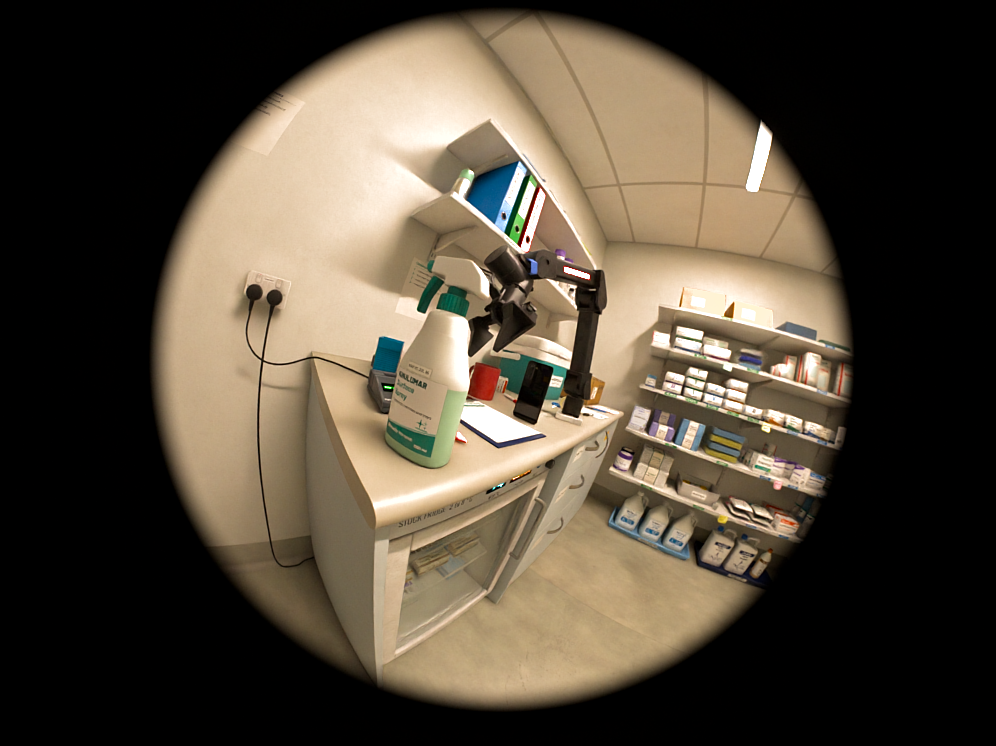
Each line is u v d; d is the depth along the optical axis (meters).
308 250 0.435
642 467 1.304
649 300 1.730
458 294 0.240
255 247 0.326
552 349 0.906
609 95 0.620
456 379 0.226
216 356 0.304
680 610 0.547
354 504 0.200
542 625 0.546
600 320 2.000
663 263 1.666
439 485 0.205
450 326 0.229
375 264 0.594
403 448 0.229
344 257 0.517
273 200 0.319
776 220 0.714
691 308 1.246
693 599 0.595
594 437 0.809
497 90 0.641
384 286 0.638
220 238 0.250
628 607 0.624
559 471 0.614
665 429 1.237
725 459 0.963
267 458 0.432
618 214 1.561
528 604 0.649
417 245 0.680
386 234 0.589
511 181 0.609
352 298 0.571
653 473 1.244
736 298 1.242
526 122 0.834
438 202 0.509
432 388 0.222
